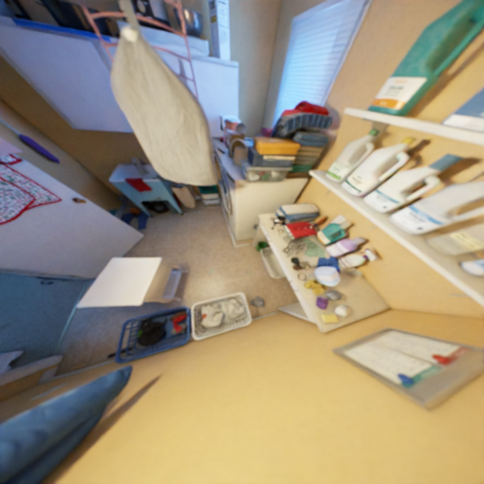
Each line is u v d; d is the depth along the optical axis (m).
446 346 0.381
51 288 1.358
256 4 0.958
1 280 1.359
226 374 0.511
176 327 1.182
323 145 0.802
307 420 0.279
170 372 0.635
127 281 0.882
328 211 1.029
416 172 0.454
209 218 2.288
